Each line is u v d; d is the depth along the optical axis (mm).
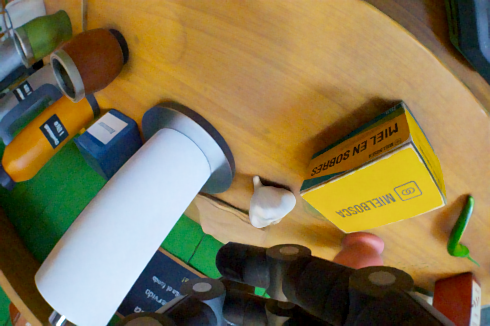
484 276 211
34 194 433
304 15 134
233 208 383
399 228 240
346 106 171
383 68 134
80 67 174
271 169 274
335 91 167
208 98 236
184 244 529
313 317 59
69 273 142
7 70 290
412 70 123
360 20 118
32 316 162
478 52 404
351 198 165
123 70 266
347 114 176
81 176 524
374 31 119
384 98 149
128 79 275
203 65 206
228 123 251
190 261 509
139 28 201
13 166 229
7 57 276
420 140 124
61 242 161
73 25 239
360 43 130
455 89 111
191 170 265
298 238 376
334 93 169
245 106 222
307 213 307
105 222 184
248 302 74
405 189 133
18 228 361
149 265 463
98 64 190
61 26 223
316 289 50
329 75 160
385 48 123
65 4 210
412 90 132
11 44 275
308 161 236
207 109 249
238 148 274
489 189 136
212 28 172
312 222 318
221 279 88
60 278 135
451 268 242
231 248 76
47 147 289
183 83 236
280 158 253
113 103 344
